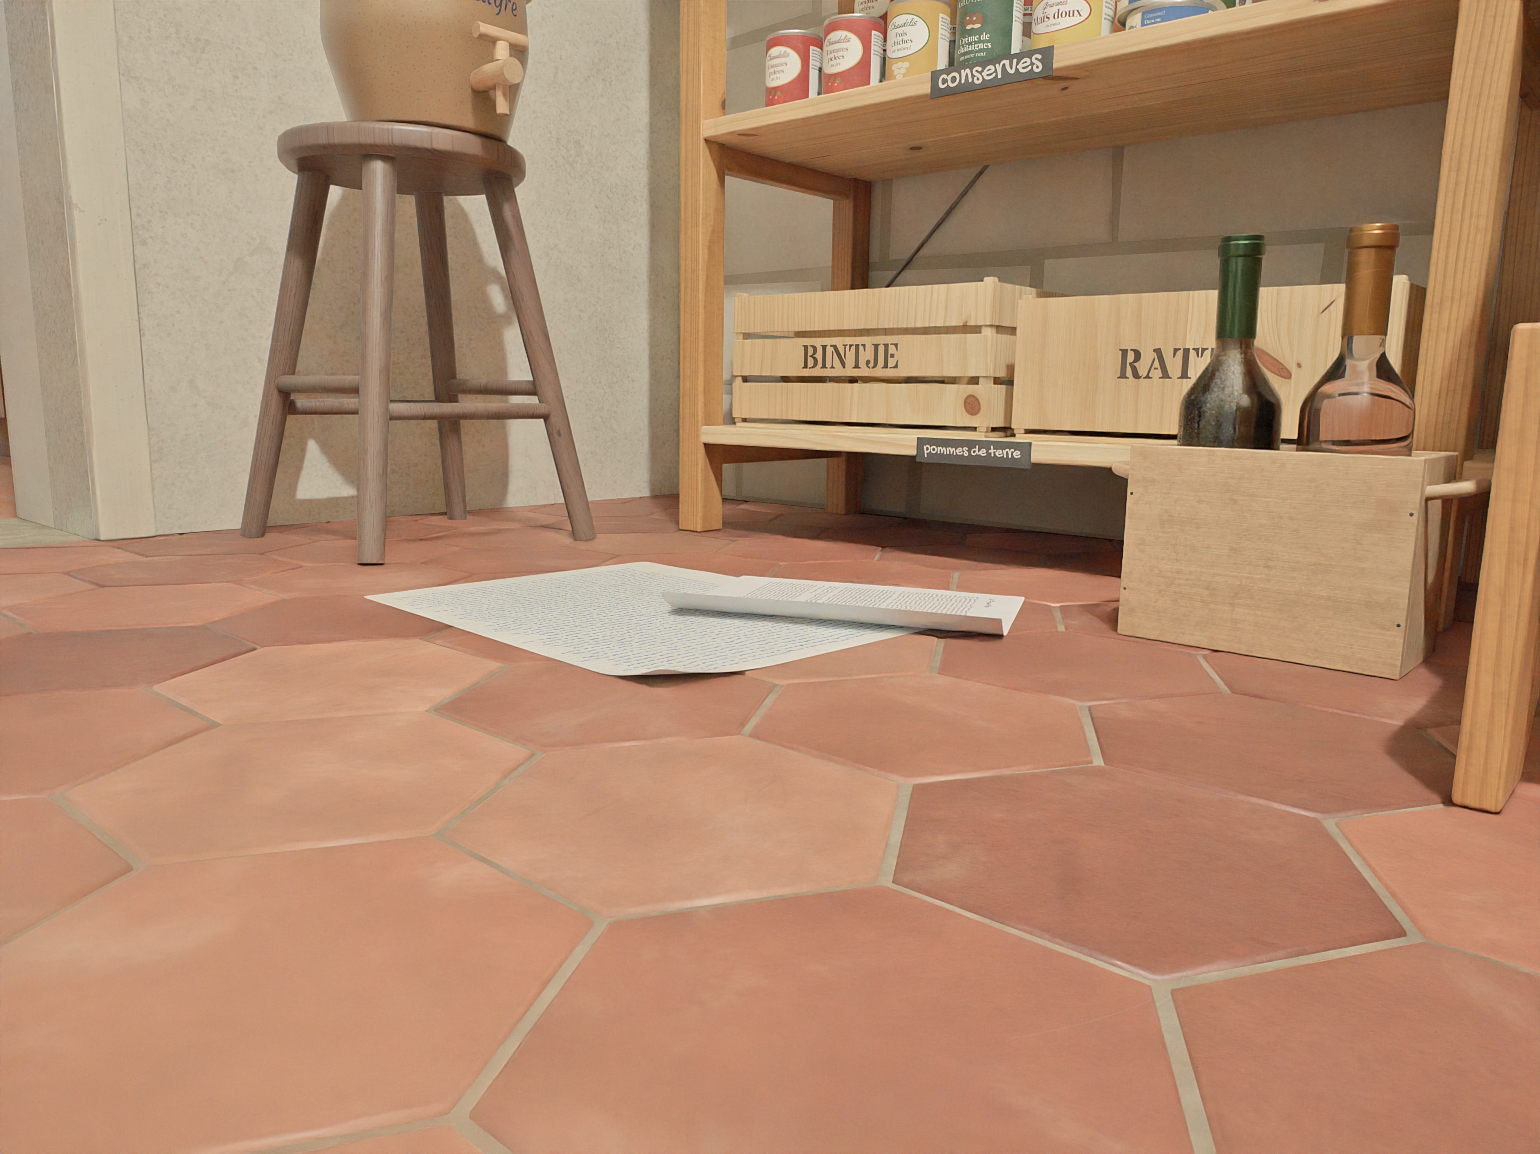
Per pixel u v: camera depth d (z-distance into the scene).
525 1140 0.272
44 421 1.357
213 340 1.355
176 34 1.282
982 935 0.379
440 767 0.536
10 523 1.418
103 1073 0.294
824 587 1.040
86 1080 0.291
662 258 1.887
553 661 0.756
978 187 1.517
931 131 1.307
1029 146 1.377
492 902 0.396
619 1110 0.283
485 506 1.681
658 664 0.744
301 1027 0.317
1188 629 0.825
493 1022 0.321
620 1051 0.309
